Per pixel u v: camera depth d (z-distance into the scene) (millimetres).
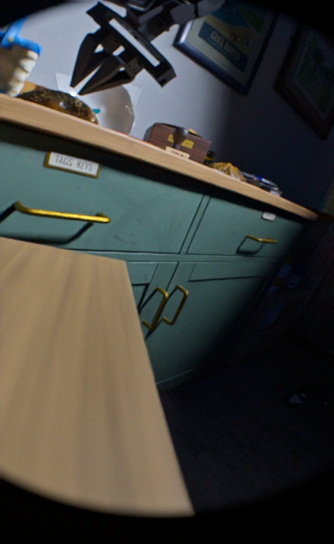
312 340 1502
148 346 641
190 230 518
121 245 431
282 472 702
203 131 972
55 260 183
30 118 250
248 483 647
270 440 834
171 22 275
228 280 733
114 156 348
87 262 196
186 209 481
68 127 277
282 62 1026
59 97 294
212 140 1021
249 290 858
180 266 557
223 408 941
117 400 86
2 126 253
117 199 384
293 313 1453
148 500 55
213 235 573
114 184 369
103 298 151
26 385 80
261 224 677
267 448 796
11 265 156
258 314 1124
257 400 1028
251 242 692
